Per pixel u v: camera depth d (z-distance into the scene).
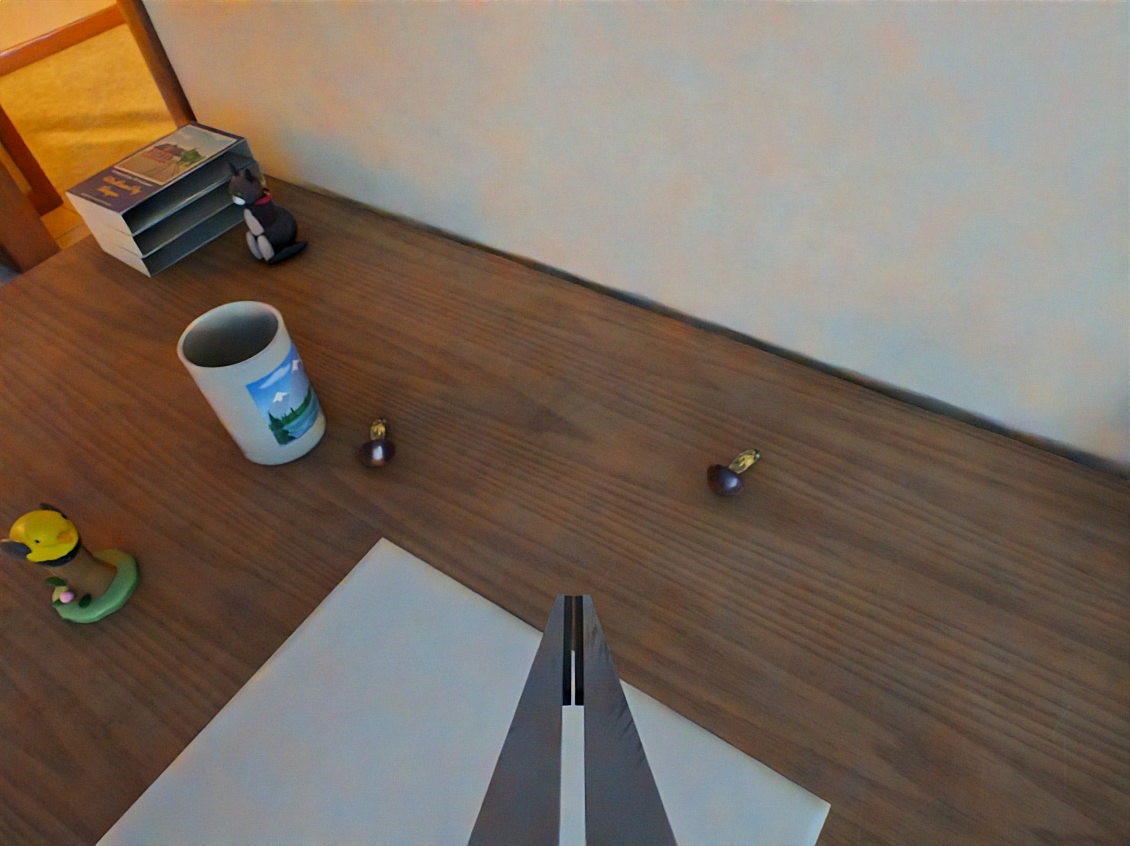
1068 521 0.610
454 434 0.721
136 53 3.364
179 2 0.961
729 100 0.630
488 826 0.126
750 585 0.593
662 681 0.547
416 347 0.808
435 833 0.491
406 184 0.949
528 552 0.628
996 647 0.546
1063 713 0.513
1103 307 0.572
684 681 0.546
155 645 0.596
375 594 0.612
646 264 0.808
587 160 0.758
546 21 0.678
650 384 0.746
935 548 0.603
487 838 0.124
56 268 0.957
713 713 0.530
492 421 0.729
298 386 0.672
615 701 0.153
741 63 0.603
